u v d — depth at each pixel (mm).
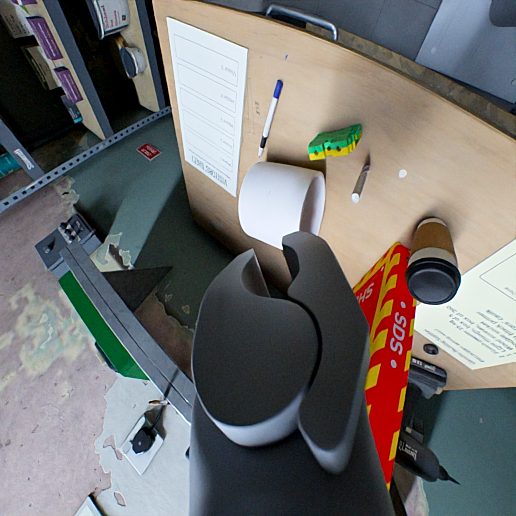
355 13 703
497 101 596
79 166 866
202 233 771
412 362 451
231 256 740
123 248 687
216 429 53
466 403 573
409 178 249
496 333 282
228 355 61
